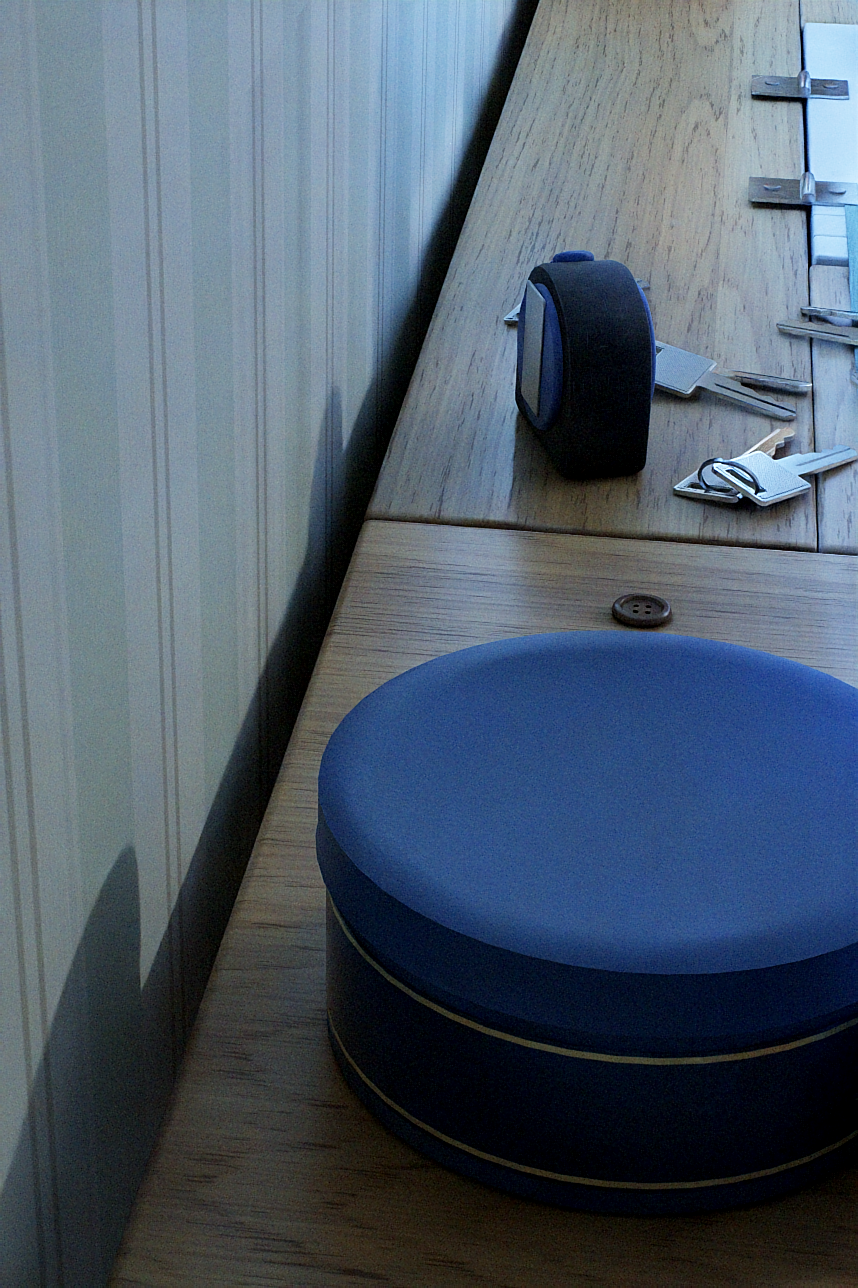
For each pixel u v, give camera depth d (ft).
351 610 2.607
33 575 1.616
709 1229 1.784
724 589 2.670
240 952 2.067
